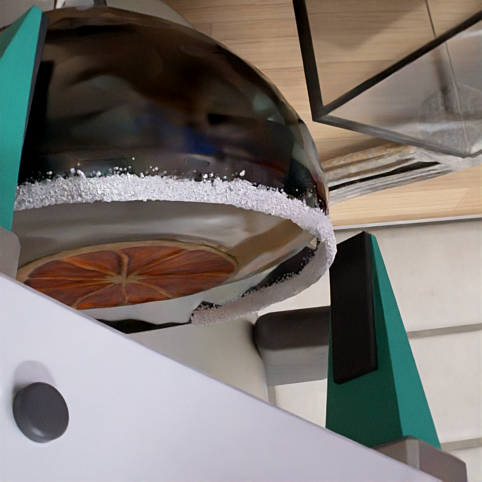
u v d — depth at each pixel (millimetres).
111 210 176
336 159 520
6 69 141
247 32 399
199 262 210
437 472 175
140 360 110
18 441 92
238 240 201
